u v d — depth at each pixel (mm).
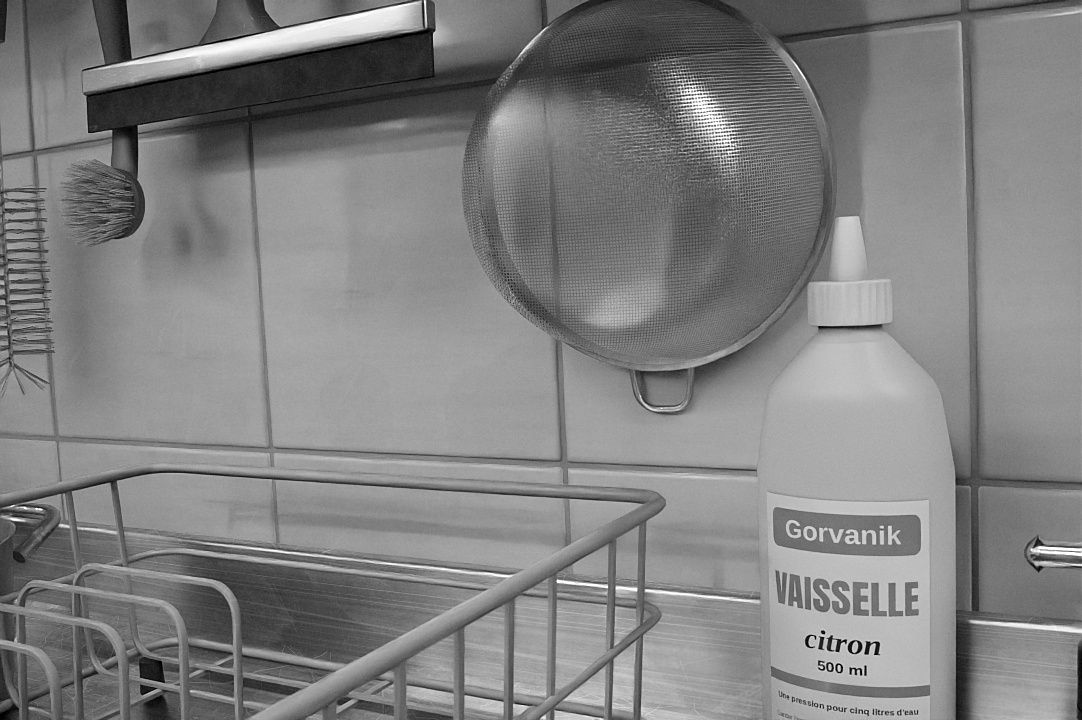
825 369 409
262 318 657
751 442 516
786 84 458
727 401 520
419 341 602
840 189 485
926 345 474
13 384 776
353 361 625
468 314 585
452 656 589
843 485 406
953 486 408
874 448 400
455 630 308
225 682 607
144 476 718
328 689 258
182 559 682
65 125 723
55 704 368
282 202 639
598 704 538
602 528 404
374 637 614
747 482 519
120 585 713
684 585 529
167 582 691
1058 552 391
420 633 294
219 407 679
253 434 667
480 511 594
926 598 404
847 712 413
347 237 618
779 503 424
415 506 614
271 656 576
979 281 461
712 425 525
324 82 553
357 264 617
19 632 469
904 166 471
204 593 676
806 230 466
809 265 478
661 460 539
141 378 711
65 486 556
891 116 471
